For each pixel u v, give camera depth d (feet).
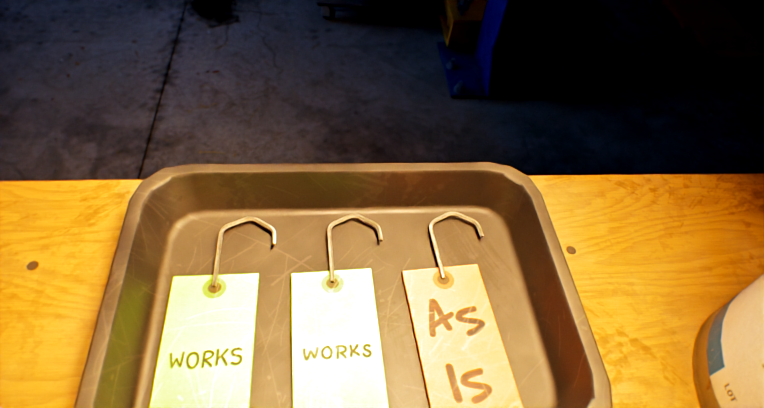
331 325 1.150
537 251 1.233
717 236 1.432
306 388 1.060
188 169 1.256
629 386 1.139
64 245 1.247
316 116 5.773
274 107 5.808
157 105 5.675
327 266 1.260
